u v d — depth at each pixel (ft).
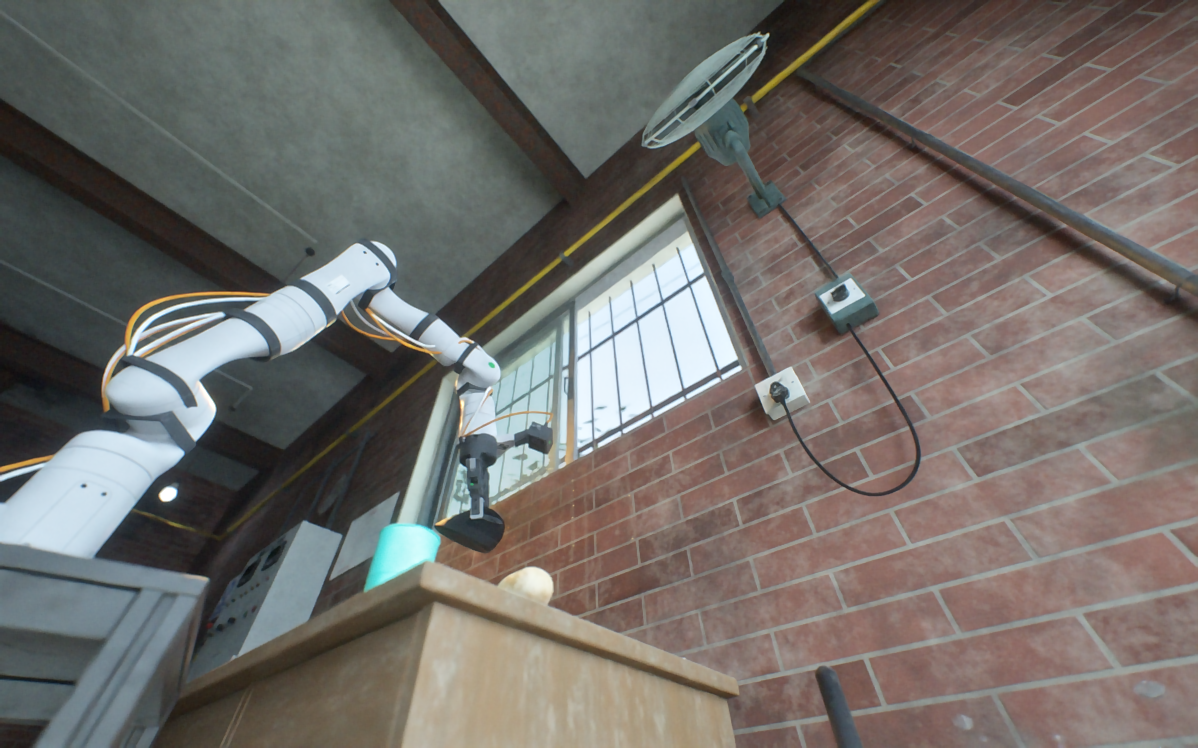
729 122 4.487
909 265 3.168
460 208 9.902
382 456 8.341
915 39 4.574
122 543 14.092
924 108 3.937
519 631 1.562
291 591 6.542
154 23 7.597
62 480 1.635
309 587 6.744
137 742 1.800
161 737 2.296
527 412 2.937
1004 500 2.125
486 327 8.473
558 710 1.529
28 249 10.295
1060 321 2.376
